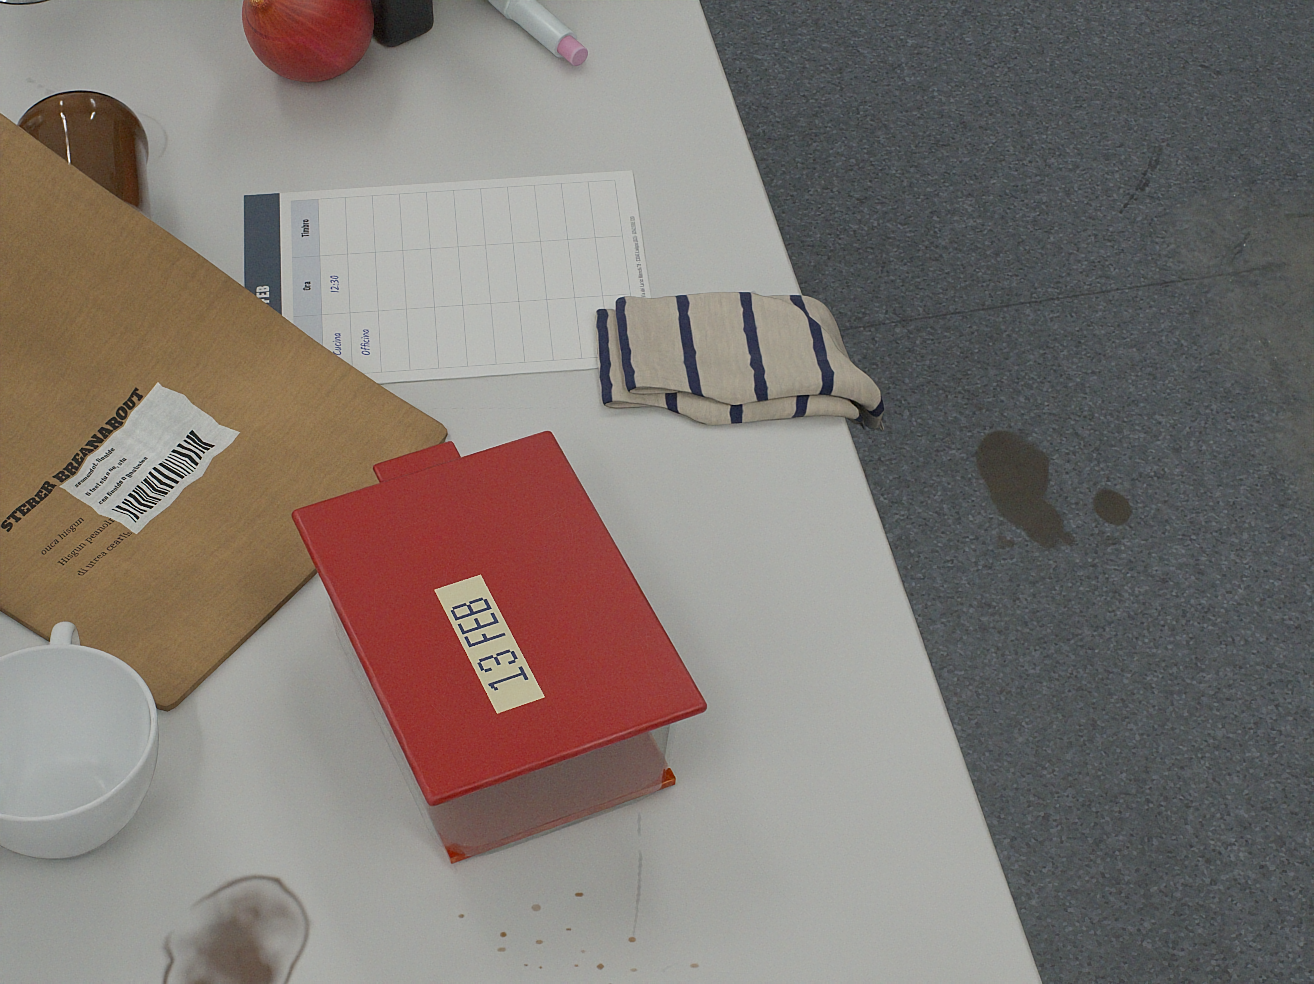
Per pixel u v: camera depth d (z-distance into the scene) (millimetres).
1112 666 2261
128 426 1401
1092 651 2271
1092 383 2471
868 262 2572
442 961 1208
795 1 2823
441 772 1190
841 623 1333
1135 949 2085
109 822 1204
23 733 1261
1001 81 2742
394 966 1207
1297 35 2789
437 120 1572
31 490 1382
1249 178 2649
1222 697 2241
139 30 1624
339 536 1277
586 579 1260
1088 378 2475
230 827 1254
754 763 1278
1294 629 2287
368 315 1468
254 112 1576
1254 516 2368
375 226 1513
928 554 2339
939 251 2582
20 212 1404
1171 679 2253
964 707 2234
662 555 1361
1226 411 2449
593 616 1246
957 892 1232
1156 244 2589
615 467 1399
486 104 1581
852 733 1290
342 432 1402
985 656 2268
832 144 2680
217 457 1392
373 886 1234
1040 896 2115
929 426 2436
